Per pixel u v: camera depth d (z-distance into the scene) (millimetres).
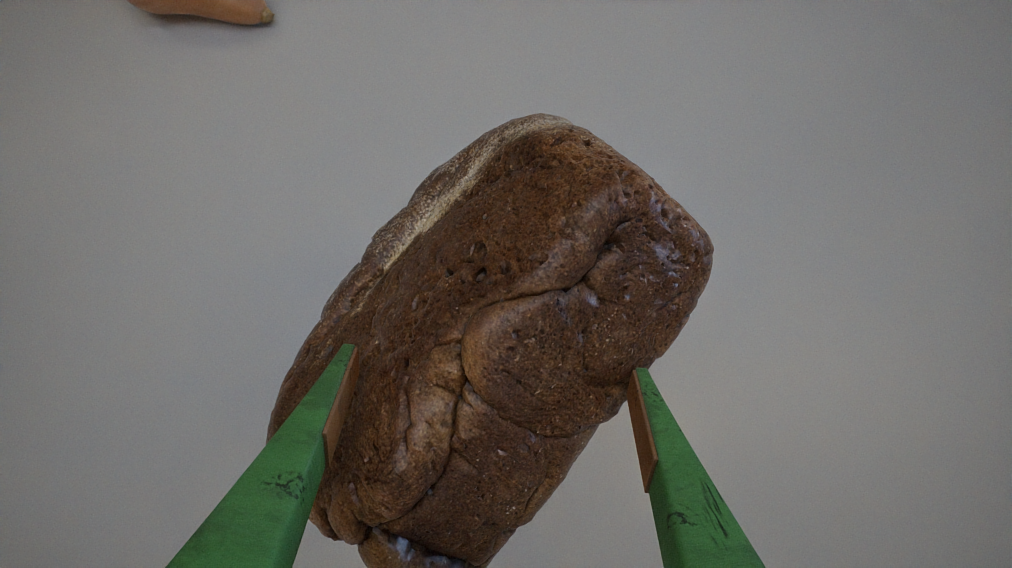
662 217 197
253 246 541
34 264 538
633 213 190
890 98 563
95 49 562
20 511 513
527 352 191
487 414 194
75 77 559
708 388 530
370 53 564
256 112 556
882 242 546
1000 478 523
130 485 516
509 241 197
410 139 554
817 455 524
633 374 206
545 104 559
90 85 558
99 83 558
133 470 518
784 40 568
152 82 559
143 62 561
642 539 515
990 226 549
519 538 514
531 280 186
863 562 514
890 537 516
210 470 518
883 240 547
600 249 191
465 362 191
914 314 539
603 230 187
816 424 527
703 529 155
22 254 539
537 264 187
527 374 194
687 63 565
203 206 545
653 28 569
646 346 209
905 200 551
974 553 515
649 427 185
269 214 545
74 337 531
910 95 563
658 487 172
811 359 534
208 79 559
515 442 201
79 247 540
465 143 554
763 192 551
